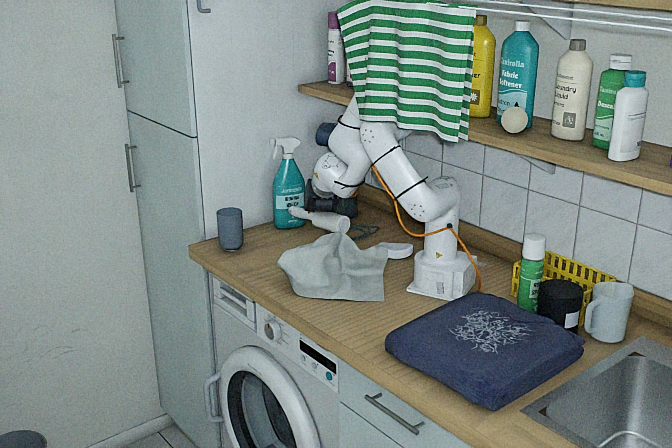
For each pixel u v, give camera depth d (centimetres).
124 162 235.6
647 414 157.4
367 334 163.7
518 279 177.6
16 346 230.9
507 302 165.7
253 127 211.4
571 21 167.2
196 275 219.3
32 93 211.6
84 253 236.1
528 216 190.8
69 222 229.9
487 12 185.6
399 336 153.0
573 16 167.3
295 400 188.7
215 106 201.6
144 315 257.1
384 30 146.0
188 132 200.9
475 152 199.5
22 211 219.7
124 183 237.8
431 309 174.1
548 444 129.3
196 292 222.3
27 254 224.5
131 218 243.0
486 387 137.1
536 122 175.5
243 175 214.1
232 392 216.2
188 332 234.4
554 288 160.8
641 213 165.6
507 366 141.5
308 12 211.7
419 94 143.4
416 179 164.6
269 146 216.9
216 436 237.6
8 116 209.3
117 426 263.6
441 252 177.7
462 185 206.2
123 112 230.5
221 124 204.4
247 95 207.0
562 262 181.8
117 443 264.3
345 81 220.6
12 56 205.3
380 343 160.2
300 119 221.2
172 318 241.9
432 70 140.2
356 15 150.9
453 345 148.6
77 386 248.7
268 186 221.0
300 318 170.7
